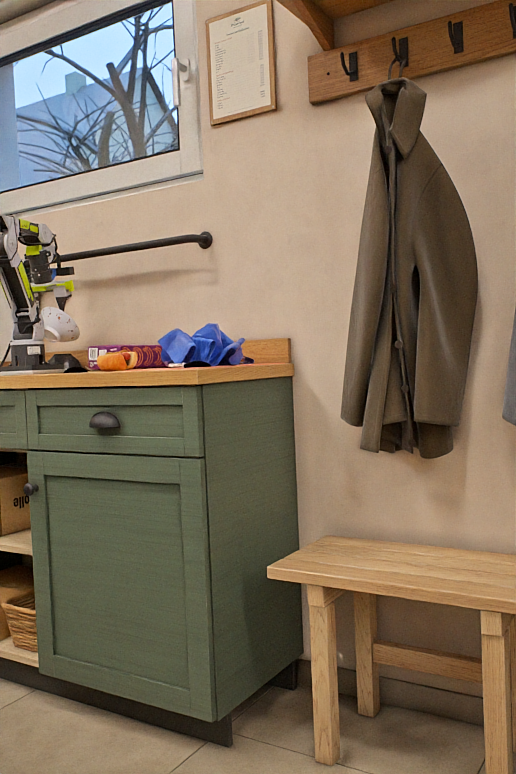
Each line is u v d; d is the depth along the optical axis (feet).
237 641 5.560
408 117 5.299
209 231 6.784
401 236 5.223
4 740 5.750
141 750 5.513
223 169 6.661
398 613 5.987
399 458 5.905
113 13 7.621
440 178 5.289
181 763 5.321
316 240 6.194
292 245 6.322
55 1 8.117
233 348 5.810
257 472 5.855
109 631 5.815
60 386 5.872
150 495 5.501
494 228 5.400
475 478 5.582
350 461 6.142
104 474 5.711
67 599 6.056
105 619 5.832
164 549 5.457
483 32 5.293
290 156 6.282
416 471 5.834
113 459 5.650
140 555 5.590
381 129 5.420
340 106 6.006
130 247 7.007
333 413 6.202
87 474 5.812
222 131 6.643
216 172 6.704
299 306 6.319
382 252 5.186
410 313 5.306
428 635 5.858
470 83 5.434
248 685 5.685
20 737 5.786
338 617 6.288
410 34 5.584
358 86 5.835
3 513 6.974
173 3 7.179
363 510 6.103
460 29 5.371
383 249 5.189
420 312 5.235
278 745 5.499
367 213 5.384
